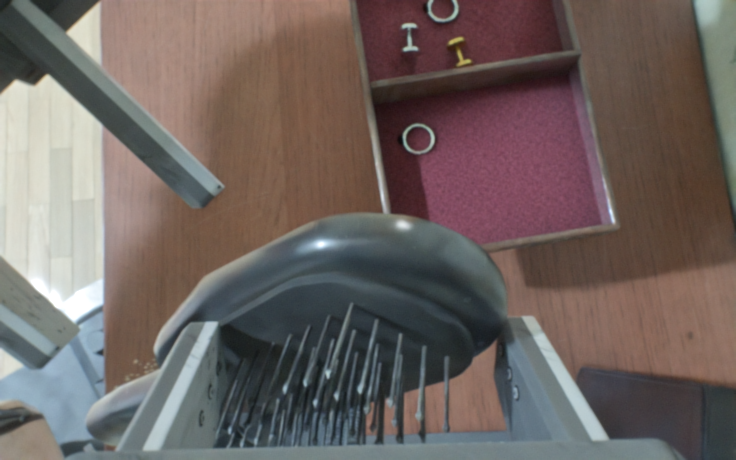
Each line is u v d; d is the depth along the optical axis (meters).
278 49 0.494
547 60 0.382
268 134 0.482
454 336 0.139
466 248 0.133
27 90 1.450
